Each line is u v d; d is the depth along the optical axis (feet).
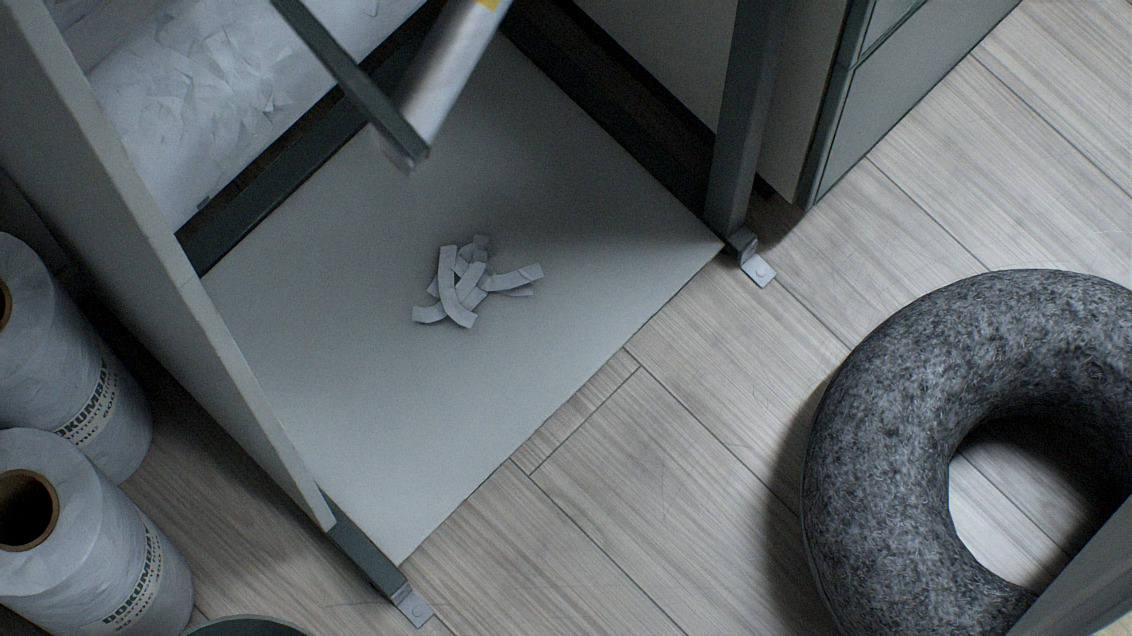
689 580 8.293
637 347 8.534
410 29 8.894
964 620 7.435
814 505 7.776
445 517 8.212
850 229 8.653
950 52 8.187
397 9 6.990
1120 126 8.757
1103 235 8.637
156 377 8.520
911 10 7.070
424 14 8.911
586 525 8.352
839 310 8.566
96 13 7.049
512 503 8.377
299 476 7.271
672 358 8.521
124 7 7.164
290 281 8.460
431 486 8.243
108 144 4.319
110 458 8.078
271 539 8.348
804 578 8.291
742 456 8.417
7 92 4.805
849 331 8.544
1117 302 7.768
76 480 6.731
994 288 7.814
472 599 8.281
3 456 6.753
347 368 8.367
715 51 7.779
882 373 7.726
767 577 8.293
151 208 4.711
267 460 7.575
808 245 8.637
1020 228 8.648
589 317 8.411
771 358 8.518
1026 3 8.900
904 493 7.562
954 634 7.441
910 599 7.481
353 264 8.476
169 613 7.931
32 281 6.901
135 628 7.680
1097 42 8.852
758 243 8.641
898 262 8.616
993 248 8.627
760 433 8.440
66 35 7.003
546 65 8.643
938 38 7.789
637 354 8.527
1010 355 7.732
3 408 7.076
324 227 8.516
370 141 8.608
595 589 8.287
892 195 8.689
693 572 8.301
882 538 7.526
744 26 6.662
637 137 8.560
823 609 8.259
